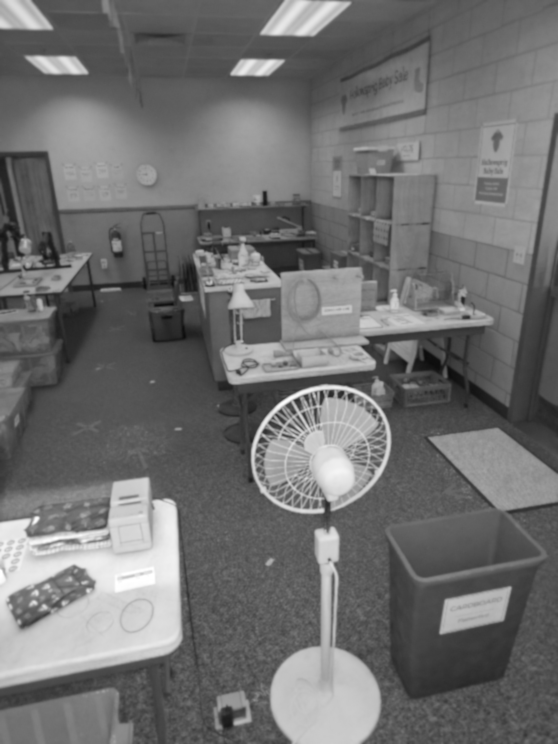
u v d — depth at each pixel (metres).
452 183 4.253
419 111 4.629
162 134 7.633
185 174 7.895
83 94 7.243
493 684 1.911
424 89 4.510
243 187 8.143
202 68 6.726
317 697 1.824
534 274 3.376
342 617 2.208
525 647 2.053
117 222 7.934
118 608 1.352
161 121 7.569
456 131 4.123
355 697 1.845
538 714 1.805
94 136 7.455
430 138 4.527
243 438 3.425
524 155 3.378
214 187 8.051
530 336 3.539
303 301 3.220
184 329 5.743
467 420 3.848
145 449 3.557
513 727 1.765
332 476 1.391
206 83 7.517
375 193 5.210
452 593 1.667
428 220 4.601
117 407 4.192
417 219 4.576
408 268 4.725
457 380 4.476
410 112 4.800
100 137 7.476
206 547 2.632
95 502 1.643
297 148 8.106
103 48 5.466
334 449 1.470
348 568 2.473
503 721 1.785
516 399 3.709
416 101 4.665
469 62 3.862
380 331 3.556
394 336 3.641
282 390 3.643
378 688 1.907
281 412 3.751
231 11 4.260
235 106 7.706
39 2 3.914
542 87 3.159
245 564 2.514
